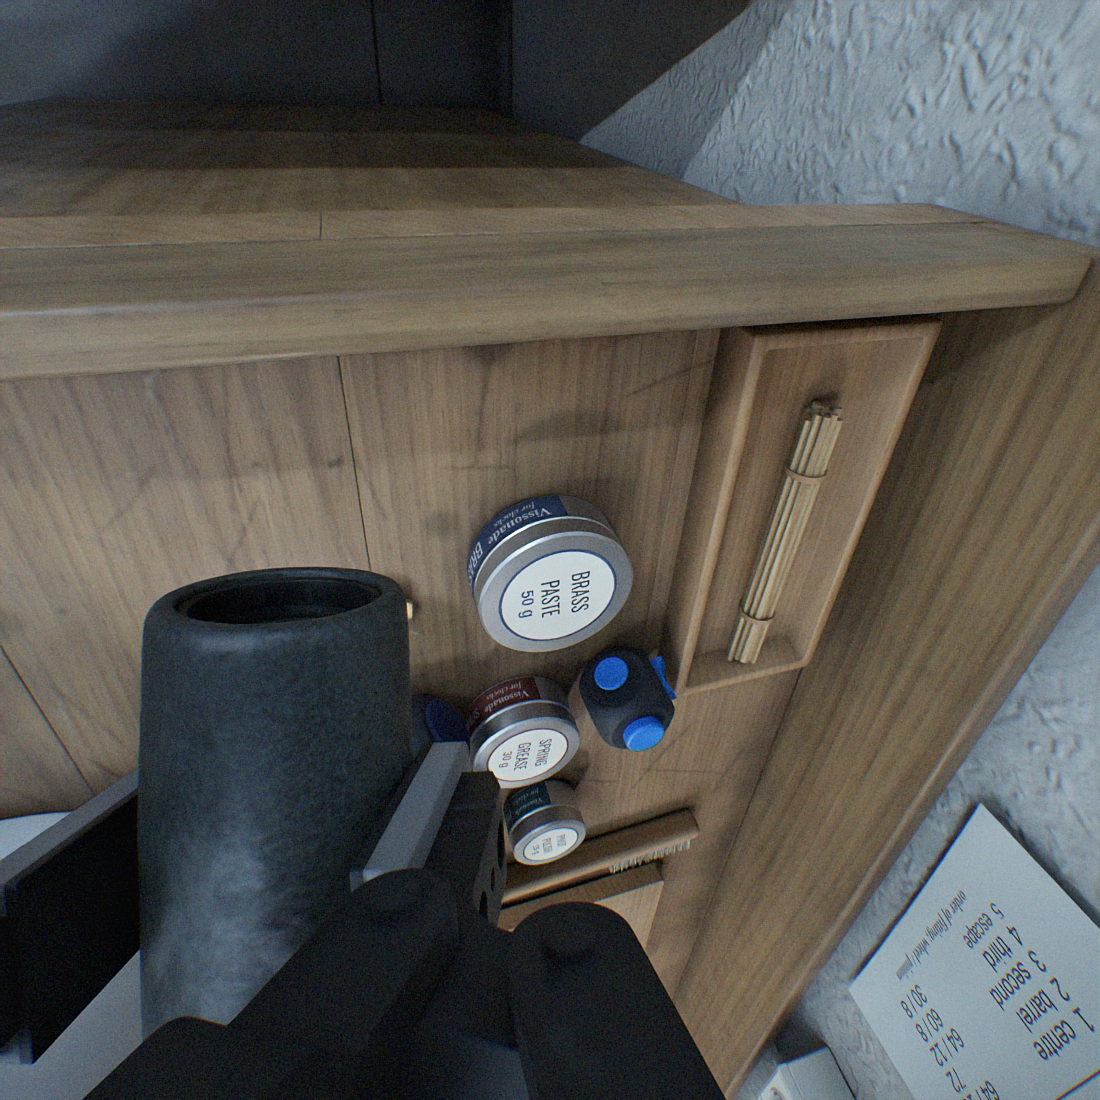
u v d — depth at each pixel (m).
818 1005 0.445
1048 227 0.235
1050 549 0.223
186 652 0.078
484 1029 0.055
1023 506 0.231
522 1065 0.050
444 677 0.289
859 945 0.393
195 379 0.188
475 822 0.088
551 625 0.251
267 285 0.140
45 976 0.077
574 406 0.231
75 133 0.513
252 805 0.079
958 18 0.258
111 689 0.239
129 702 0.245
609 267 0.162
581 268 0.161
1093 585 0.235
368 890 0.067
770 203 0.387
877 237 0.207
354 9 0.859
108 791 0.096
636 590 0.295
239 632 0.079
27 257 0.151
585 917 0.059
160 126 0.581
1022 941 0.278
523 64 0.836
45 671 0.227
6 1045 0.075
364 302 0.141
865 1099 0.406
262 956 0.080
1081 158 0.222
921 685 0.287
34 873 0.077
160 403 0.188
